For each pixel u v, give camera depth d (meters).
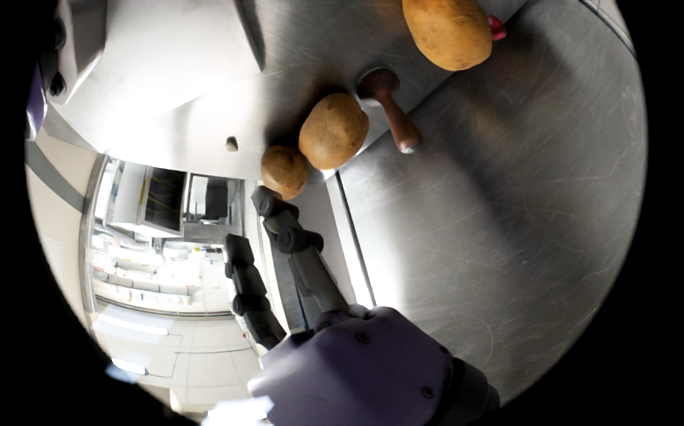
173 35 0.088
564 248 0.067
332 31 0.149
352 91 0.221
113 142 0.126
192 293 2.144
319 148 0.195
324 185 1.497
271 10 0.118
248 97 0.186
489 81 0.193
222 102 0.179
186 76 0.121
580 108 0.076
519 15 0.138
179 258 2.185
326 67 0.183
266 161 0.232
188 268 2.452
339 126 0.177
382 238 0.297
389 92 0.200
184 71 0.117
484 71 0.199
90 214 0.283
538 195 0.120
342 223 0.391
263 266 0.920
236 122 0.210
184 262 2.472
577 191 0.073
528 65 0.141
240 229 1.418
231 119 0.204
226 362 0.749
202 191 1.698
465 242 0.185
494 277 0.133
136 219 0.621
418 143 0.160
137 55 0.080
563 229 0.077
